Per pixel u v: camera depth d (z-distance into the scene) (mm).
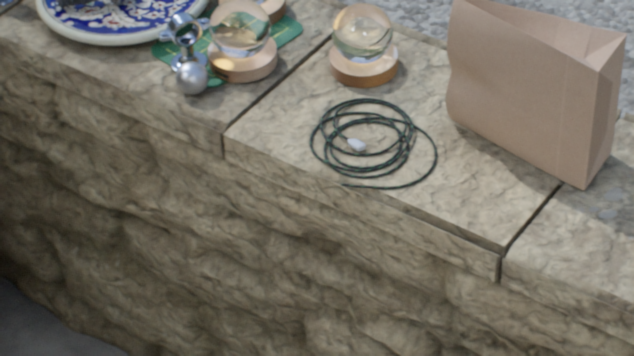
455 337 1963
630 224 1824
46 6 2106
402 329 2018
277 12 2111
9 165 2310
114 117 2074
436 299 1942
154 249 2231
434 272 1902
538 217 1833
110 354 2464
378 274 1986
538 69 1795
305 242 2048
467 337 1937
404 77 2034
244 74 2011
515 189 1873
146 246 2237
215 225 2102
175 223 2157
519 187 1875
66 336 2493
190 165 2061
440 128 1956
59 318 2516
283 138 1942
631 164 1904
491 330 1891
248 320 2216
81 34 2059
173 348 2352
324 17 2135
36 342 2484
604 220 1829
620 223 1825
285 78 2047
